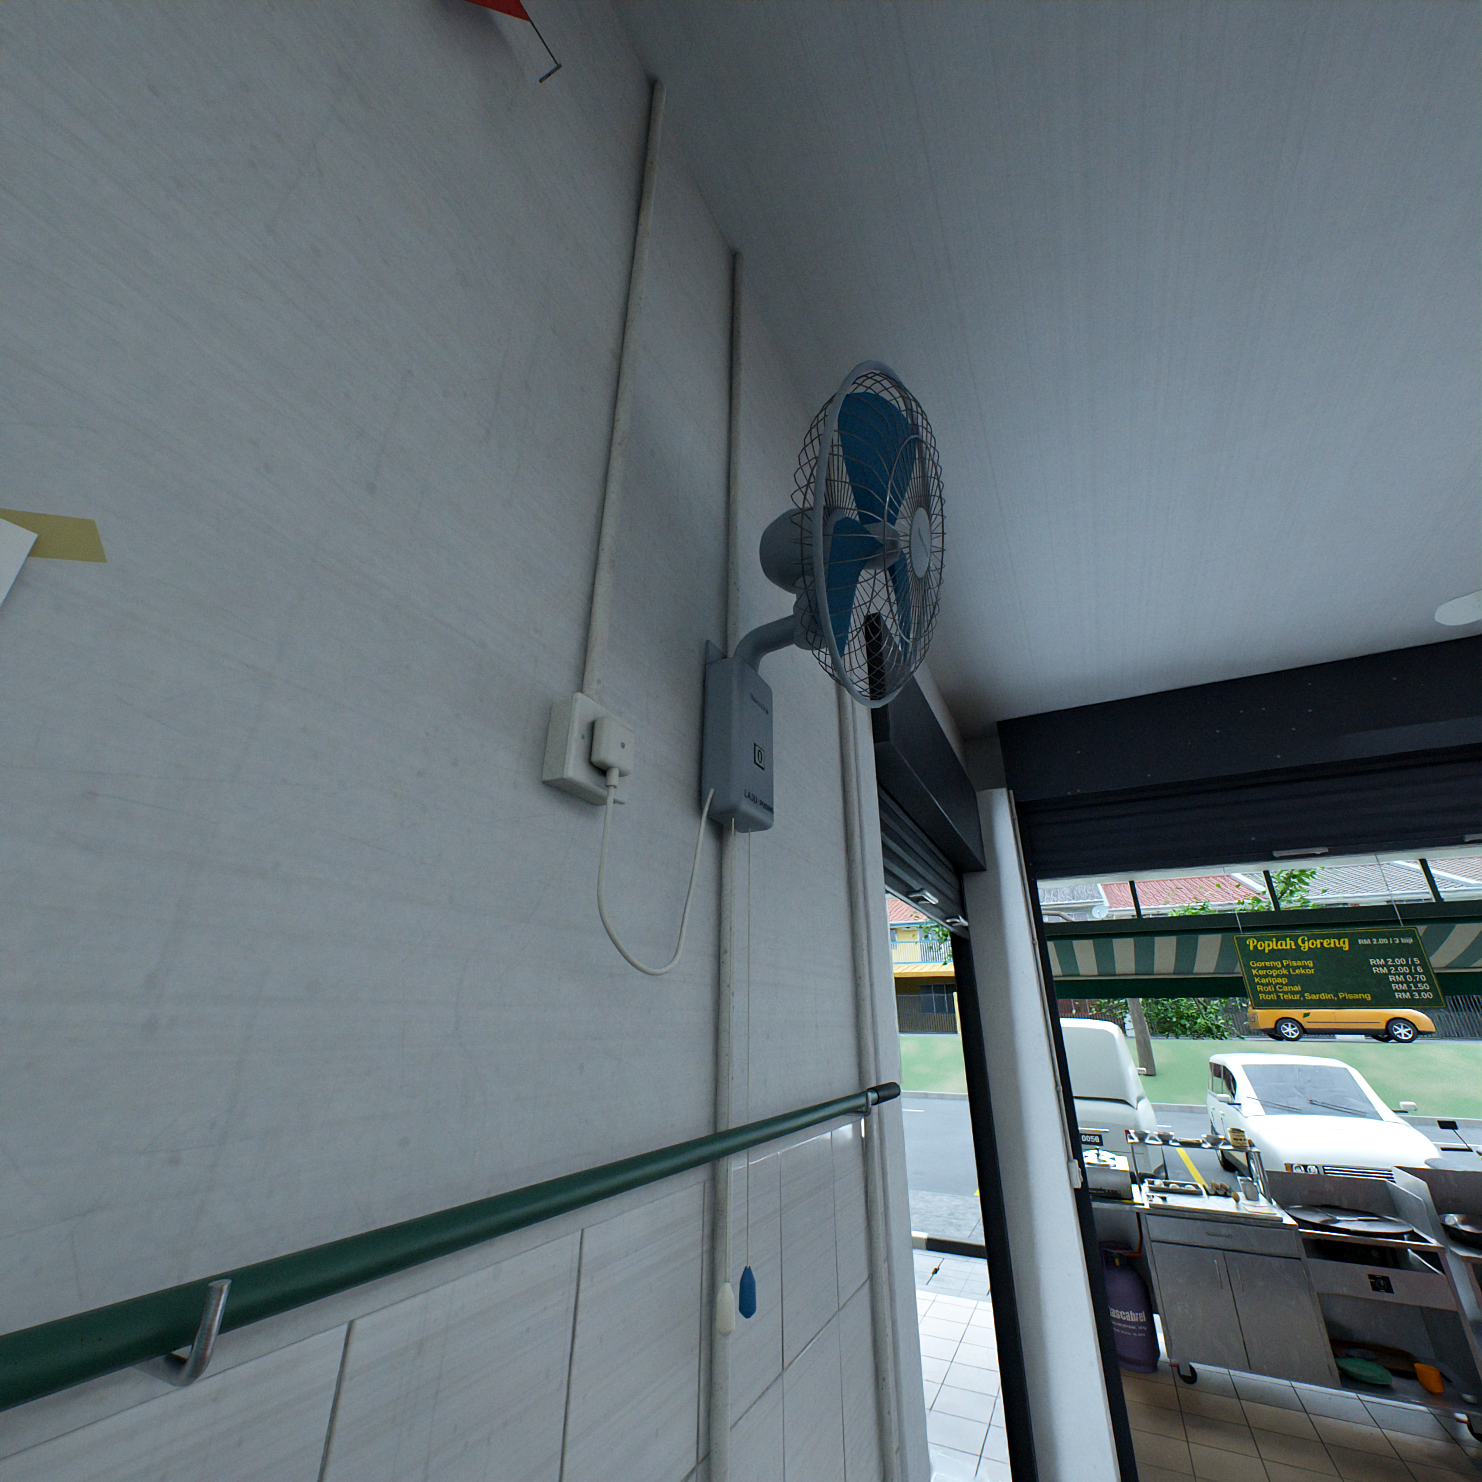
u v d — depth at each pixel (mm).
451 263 597
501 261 663
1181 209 1280
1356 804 2748
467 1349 432
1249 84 1110
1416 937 3839
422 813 471
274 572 406
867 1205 1123
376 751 447
